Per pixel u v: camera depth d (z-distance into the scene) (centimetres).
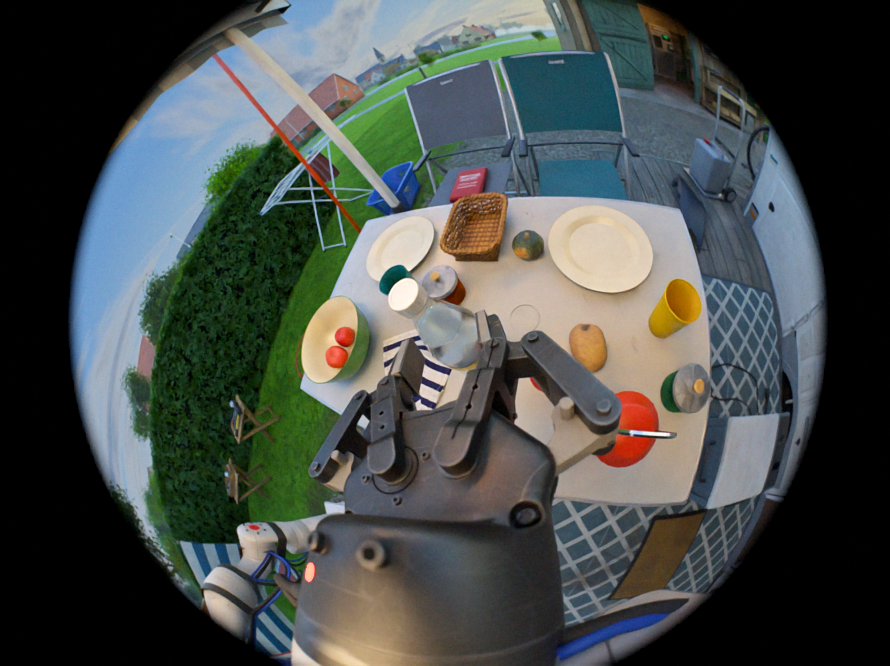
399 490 6.5
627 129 132.5
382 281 51.6
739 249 61.5
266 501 151.1
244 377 197.4
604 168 79.3
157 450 70.2
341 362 57.8
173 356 114.3
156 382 89.7
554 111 65.9
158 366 93.6
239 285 182.2
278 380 198.4
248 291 192.1
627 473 26.6
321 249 251.4
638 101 139.9
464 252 50.2
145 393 896.8
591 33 95.3
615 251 41.3
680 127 102.0
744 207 54.9
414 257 64.4
